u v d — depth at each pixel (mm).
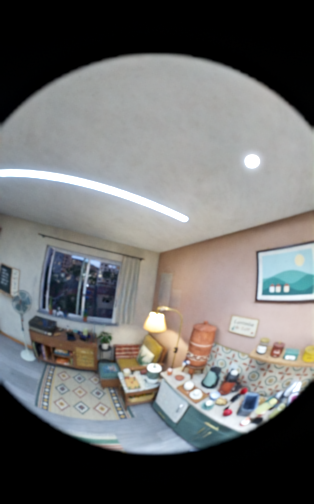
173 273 1928
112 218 1219
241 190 556
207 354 825
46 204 921
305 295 360
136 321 2122
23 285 1218
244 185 511
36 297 1325
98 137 349
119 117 260
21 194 650
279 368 267
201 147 377
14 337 800
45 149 315
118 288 1943
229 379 478
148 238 1719
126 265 2102
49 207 989
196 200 769
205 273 1381
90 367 1193
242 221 870
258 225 869
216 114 197
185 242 1662
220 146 341
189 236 1430
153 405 700
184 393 546
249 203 636
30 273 1331
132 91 140
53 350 1043
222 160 411
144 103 200
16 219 1210
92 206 996
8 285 1015
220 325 994
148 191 756
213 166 464
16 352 567
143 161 512
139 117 267
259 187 473
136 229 1449
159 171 572
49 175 534
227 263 1137
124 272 2104
